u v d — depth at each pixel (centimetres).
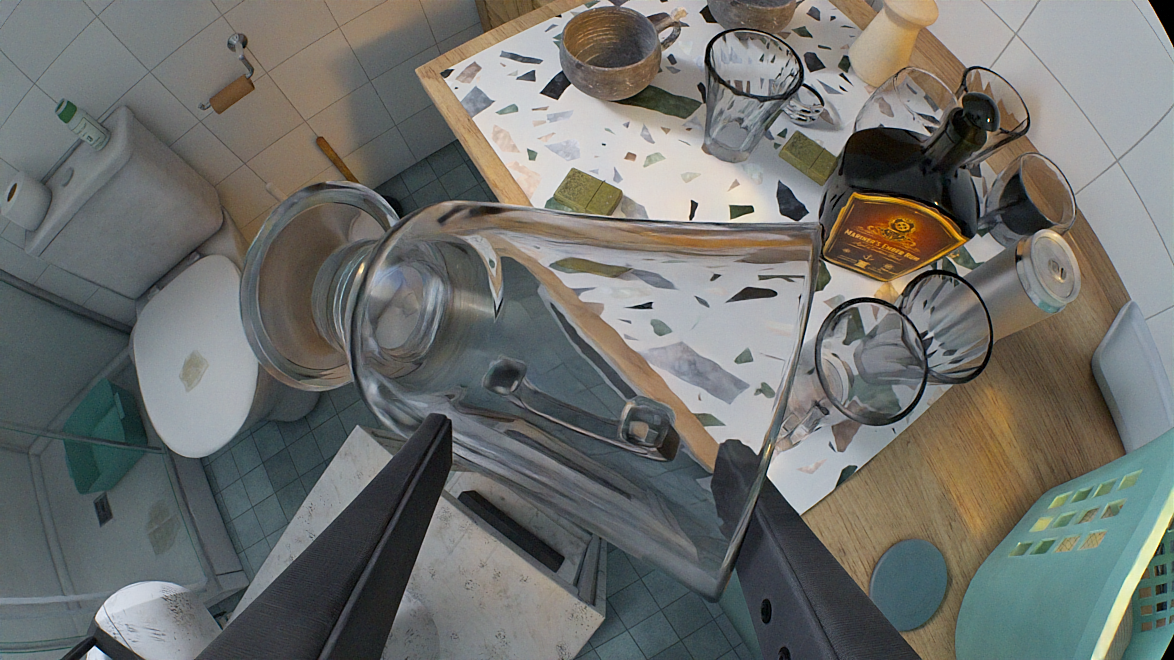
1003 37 43.3
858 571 38.6
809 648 5.0
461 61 55.2
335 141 129.7
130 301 124.4
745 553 7.6
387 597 6.0
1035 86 43.0
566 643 54.4
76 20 54.7
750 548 7.4
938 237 34.2
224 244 108.7
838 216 38.0
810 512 40.3
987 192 46.4
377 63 115.4
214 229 106.8
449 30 118.6
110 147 73.0
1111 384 39.3
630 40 50.2
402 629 50.2
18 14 40.1
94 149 73.8
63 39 55.3
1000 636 27.4
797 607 5.6
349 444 62.1
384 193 155.4
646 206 48.2
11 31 41.5
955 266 44.5
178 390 94.6
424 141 151.0
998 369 41.8
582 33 49.5
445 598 56.6
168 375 95.7
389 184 156.2
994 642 28.0
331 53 104.7
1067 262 28.3
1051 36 36.3
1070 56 35.3
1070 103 39.2
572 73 46.5
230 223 111.1
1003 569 32.6
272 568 58.5
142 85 78.5
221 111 90.7
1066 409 39.8
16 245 79.2
